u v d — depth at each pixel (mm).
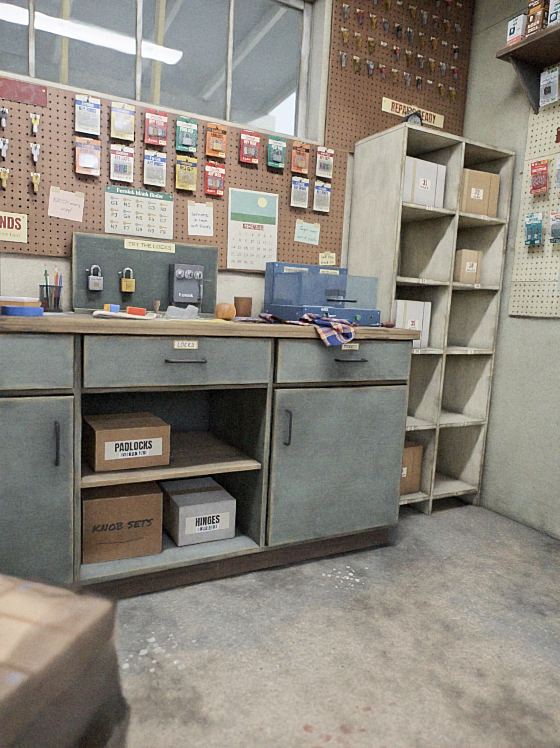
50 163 1983
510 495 2669
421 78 2708
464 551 2276
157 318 1903
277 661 1512
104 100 2039
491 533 2479
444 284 2494
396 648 1598
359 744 1239
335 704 1360
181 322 1687
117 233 2125
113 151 2060
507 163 2614
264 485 1943
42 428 1542
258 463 1951
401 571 2072
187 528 1945
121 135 2061
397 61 2628
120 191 2108
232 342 1783
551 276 2438
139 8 2184
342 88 2507
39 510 1570
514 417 2641
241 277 2423
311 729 1275
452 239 2489
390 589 1934
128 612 1709
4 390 1503
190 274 2137
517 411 2626
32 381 1513
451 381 2955
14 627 865
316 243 2556
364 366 2053
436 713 1347
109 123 2058
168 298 2204
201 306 2275
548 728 1317
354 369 2033
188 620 1683
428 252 2626
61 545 1613
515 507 2644
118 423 1853
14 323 1464
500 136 2687
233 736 1243
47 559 1600
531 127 2515
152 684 1396
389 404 2137
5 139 1905
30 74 2038
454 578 2039
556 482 2450
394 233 2337
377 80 2589
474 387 2815
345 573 2034
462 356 2884
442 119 2803
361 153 2534
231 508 2016
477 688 1445
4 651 806
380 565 2112
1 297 1840
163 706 1323
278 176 2417
